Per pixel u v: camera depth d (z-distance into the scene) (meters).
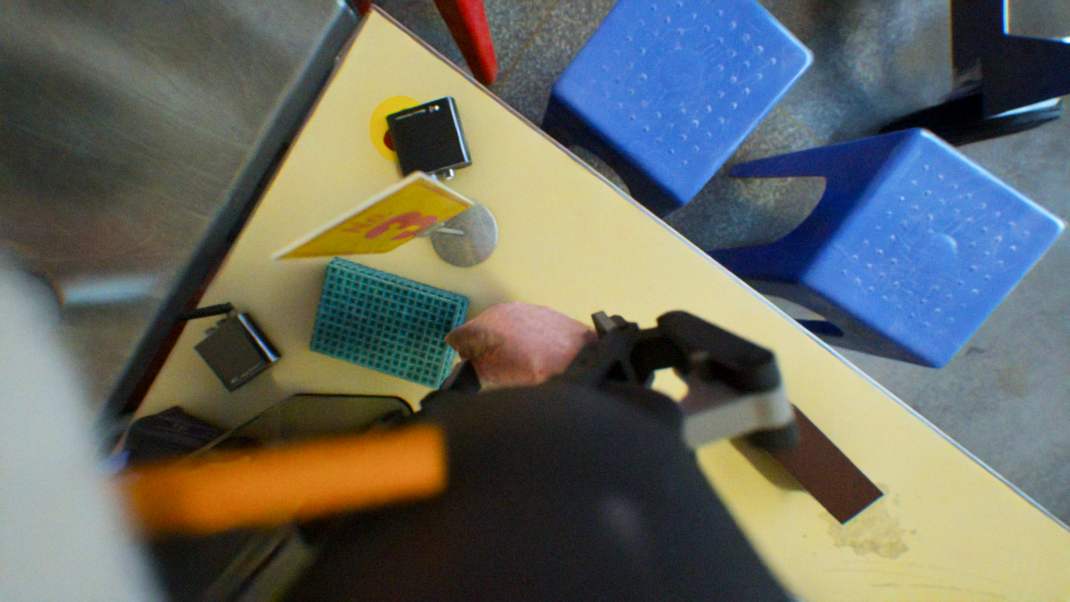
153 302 0.306
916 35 0.869
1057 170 0.895
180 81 0.278
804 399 0.287
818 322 0.823
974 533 0.295
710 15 0.483
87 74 0.281
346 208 0.285
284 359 0.307
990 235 0.504
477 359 0.184
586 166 0.271
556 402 0.056
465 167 0.272
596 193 0.273
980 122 0.686
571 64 0.501
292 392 0.311
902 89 0.888
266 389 0.312
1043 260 0.927
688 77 0.494
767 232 0.955
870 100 0.895
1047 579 0.297
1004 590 0.301
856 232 0.511
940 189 0.499
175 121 0.282
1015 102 0.595
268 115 0.278
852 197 0.523
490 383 0.187
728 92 0.496
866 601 0.309
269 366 0.297
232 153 0.284
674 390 0.292
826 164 0.614
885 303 0.525
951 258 0.509
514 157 0.272
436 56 0.265
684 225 0.964
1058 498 1.016
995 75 0.614
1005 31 0.593
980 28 0.623
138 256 0.301
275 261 0.295
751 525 0.305
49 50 0.280
